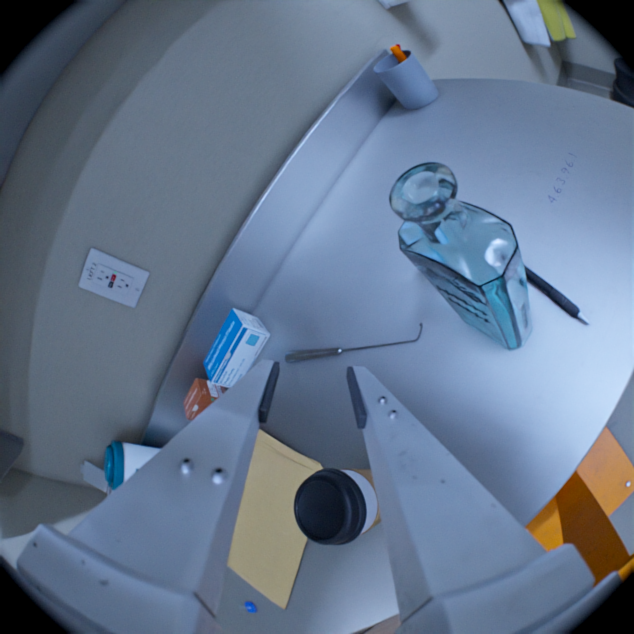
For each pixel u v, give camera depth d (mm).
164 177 363
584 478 551
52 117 200
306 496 198
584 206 188
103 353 429
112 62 209
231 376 471
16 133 155
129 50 211
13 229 240
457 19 400
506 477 185
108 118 262
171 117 318
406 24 376
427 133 371
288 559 293
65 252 319
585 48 448
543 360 197
